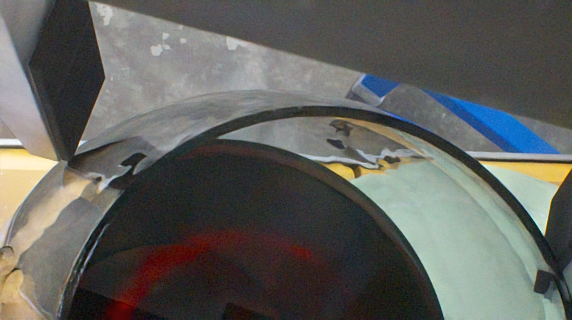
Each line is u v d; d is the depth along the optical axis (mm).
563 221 165
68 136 176
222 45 1352
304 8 51
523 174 394
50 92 160
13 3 141
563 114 54
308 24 52
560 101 52
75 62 169
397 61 54
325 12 51
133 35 1326
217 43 1351
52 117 167
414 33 50
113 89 1308
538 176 397
